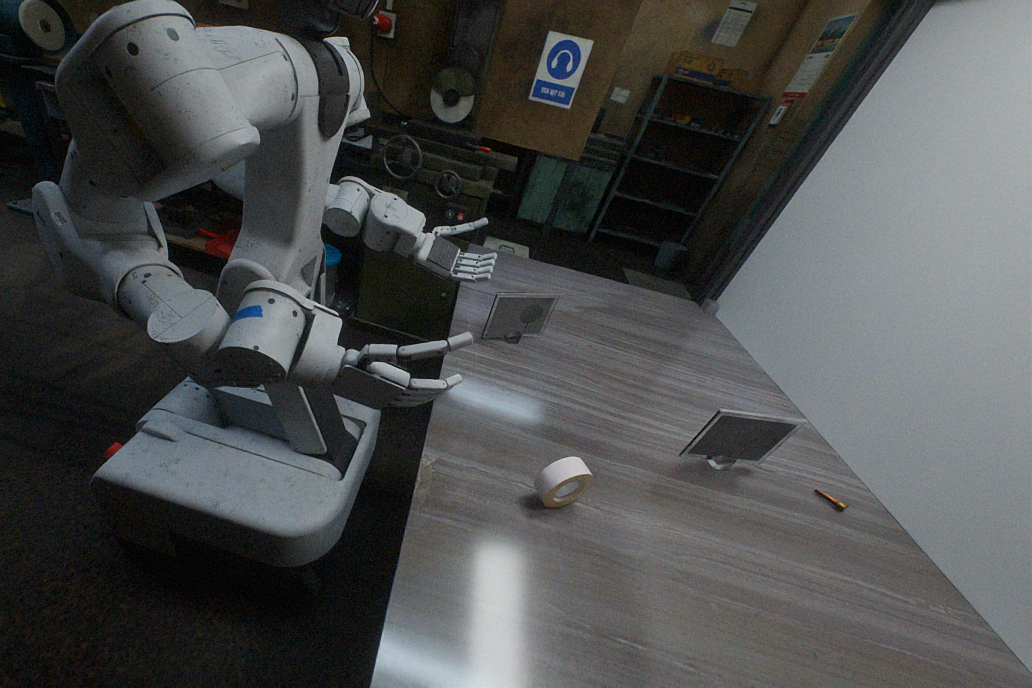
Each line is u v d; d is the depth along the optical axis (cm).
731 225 342.0
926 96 87.0
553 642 45.7
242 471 90.9
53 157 234.9
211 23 186.9
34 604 94.5
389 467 144.9
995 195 71.0
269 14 196.1
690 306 137.5
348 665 96.7
